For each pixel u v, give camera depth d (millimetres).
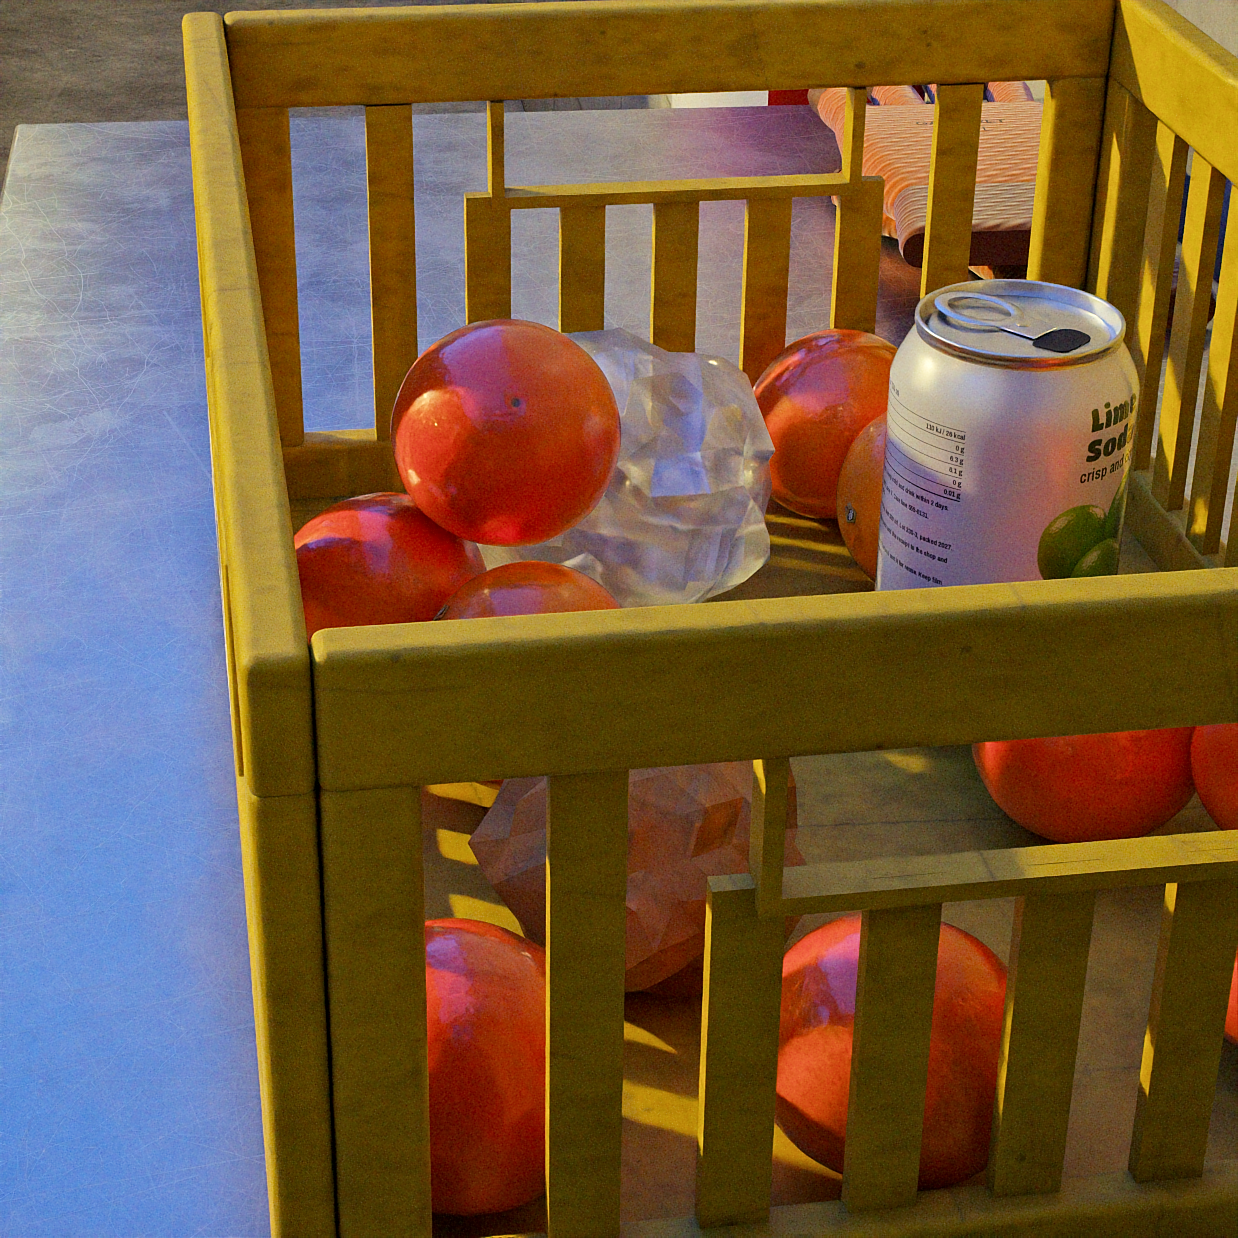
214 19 769
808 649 448
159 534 850
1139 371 819
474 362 678
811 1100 526
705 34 795
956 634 452
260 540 470
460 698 441
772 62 803
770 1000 490
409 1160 486
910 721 459
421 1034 474
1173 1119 522
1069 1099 515
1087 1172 560
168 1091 599
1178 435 792
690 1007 609
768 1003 491
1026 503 675
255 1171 575
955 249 845
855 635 448
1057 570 686
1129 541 828
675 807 581
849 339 811
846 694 454
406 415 684
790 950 548
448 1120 510
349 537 696
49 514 861
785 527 832
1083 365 667
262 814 445
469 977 519
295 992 464
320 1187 486
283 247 805
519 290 1046
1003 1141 517
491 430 672
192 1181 572
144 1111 593
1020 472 671
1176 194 787
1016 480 672
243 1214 563
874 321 852
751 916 480
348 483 846
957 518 681
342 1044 471
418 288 1047
